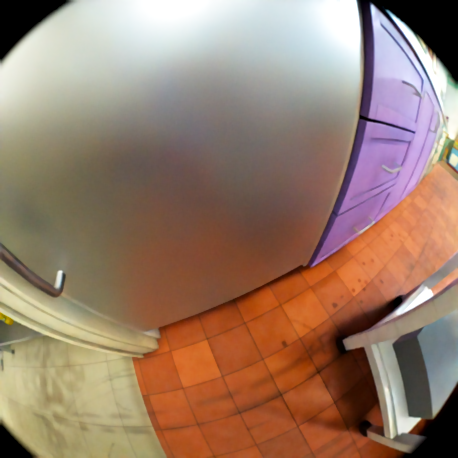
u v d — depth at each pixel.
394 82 0.106
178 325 0.595
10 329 0.343
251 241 0.310
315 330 0.503
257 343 0.518
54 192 0.113
